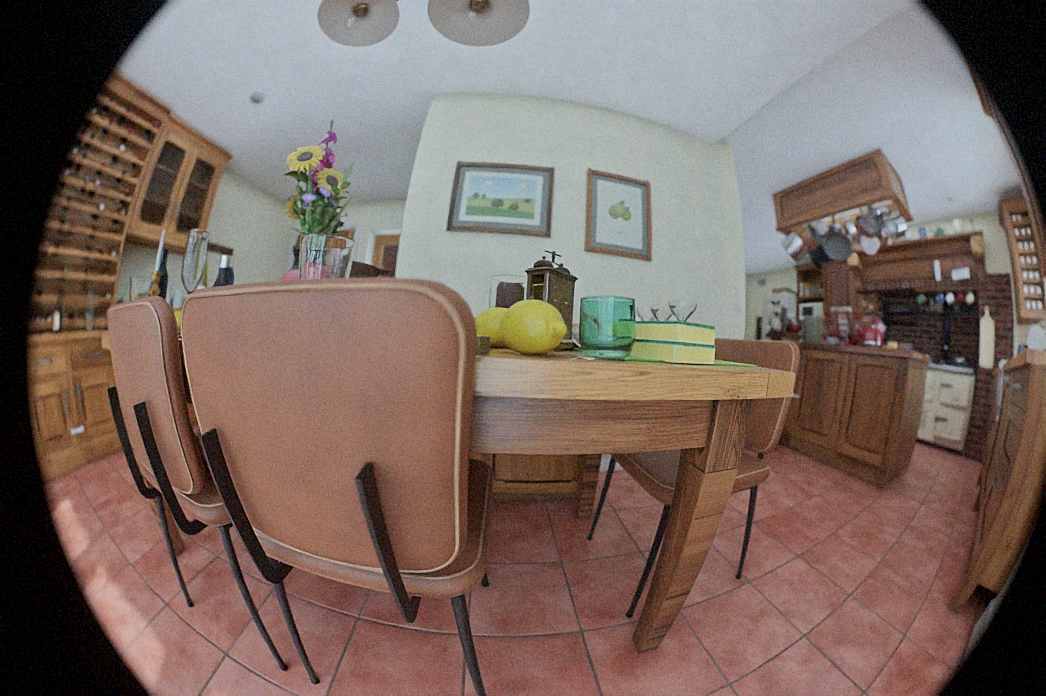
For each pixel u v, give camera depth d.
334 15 0.310
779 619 0.453
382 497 0.245
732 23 0.564
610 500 1.333
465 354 0.247
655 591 0.492
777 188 2.019
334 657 0.329
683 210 1.636
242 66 0.458
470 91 1.372
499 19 0.462
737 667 0.348
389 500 0.248
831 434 1.422
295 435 0.212
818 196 1.590
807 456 1.654
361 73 1.001
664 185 1.606
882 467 0.937
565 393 0.319
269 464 0.212
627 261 1.612
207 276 1.496
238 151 1.200
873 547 0.531
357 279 0.212
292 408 0.206
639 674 0.409
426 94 1.345
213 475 0.176
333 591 0.545
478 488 0.555
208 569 0.331
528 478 1.280
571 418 0.392
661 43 0.857
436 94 1.354
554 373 0.315
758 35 0.563
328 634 0.390
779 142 1.394
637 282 1.629
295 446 0.214
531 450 0.388
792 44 0.502
